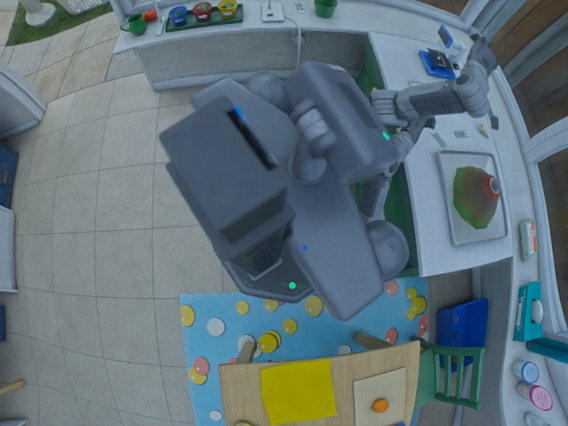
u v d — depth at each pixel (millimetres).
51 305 1357
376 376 809
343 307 532
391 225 648
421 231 849
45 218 1462
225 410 787
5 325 1293
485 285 1300
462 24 1057
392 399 789
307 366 820
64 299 1370
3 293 1342
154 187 1507
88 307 1370
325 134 407
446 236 847
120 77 1654
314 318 1389
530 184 913
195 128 339
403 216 1145
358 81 1299
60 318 1345
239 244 414
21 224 1448
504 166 928
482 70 420
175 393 1295
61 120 1597
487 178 767
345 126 389
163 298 1396
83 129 1579
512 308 811
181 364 1330
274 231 430
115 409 1243
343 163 404
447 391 920
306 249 553
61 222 1460
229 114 391
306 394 802
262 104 612
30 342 1287
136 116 1593
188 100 1613
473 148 913
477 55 438
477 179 806
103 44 1732
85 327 1345
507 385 739
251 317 1386
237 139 336
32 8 1740
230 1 981
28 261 1402
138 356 1329
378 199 825
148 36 1016
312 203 570
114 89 1636
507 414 715
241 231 385
